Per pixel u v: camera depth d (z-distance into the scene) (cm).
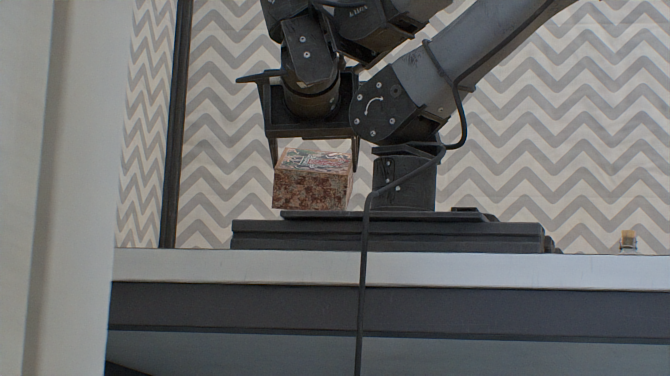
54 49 75.4
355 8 186.9
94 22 76.5
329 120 198.6
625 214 268.5
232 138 285.8
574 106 273.5
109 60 77.2
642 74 271.9
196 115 288.0
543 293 168.3
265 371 252.2
